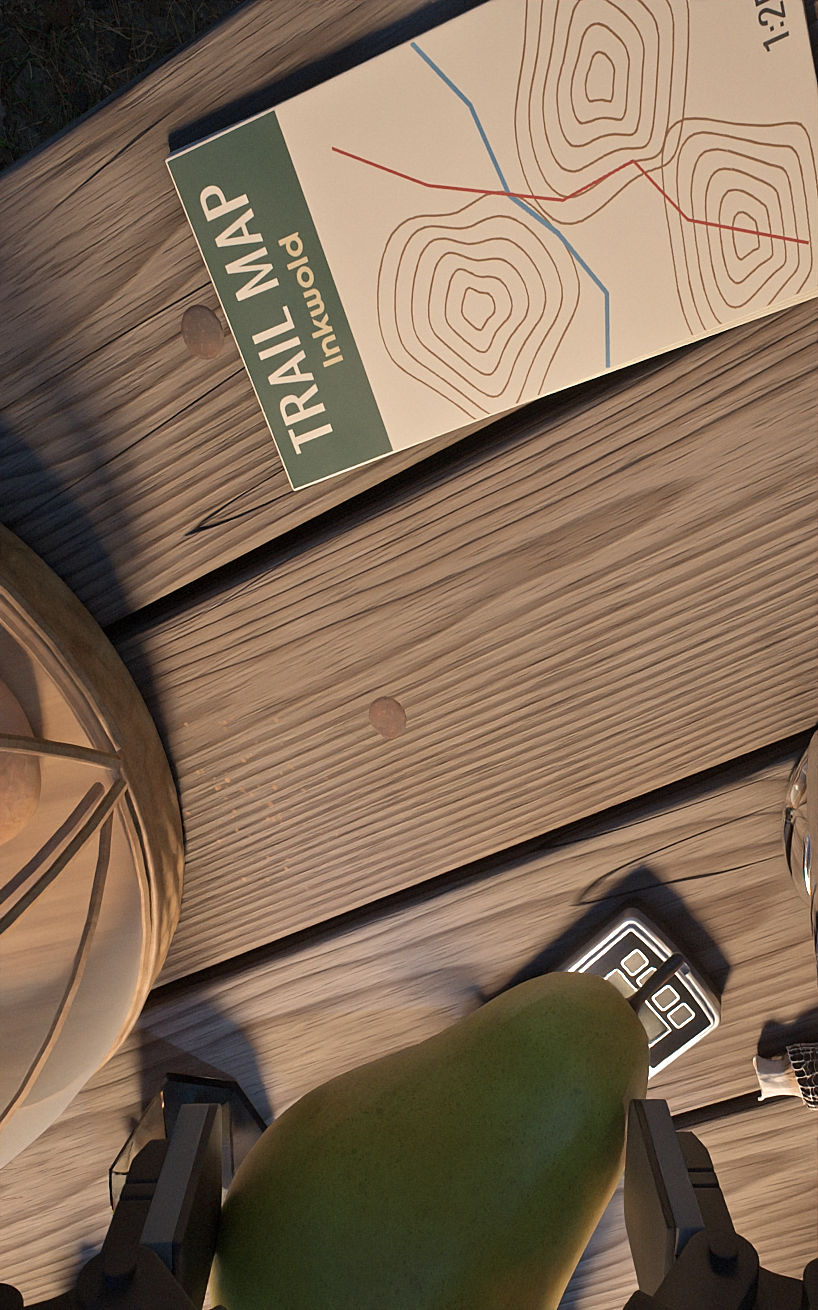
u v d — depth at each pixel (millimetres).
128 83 424
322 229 428
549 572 477
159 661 520
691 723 497
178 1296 177
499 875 544
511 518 470
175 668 520
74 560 504
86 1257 696
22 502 496
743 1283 189
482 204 417
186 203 430
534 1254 222
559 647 491
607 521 465
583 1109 230
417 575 486
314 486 475
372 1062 241
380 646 502
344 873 555
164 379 465
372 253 429
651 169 405
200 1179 204
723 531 460
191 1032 610
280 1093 620
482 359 439
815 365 430
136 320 457
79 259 450
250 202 427
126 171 434
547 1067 230
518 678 499
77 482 489
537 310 429
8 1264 708
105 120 428
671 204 408
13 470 490
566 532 469
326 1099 230
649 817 520
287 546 499
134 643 518
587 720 503
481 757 518
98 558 502
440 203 418
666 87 394
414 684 507
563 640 489
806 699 486
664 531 464
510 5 390
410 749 521
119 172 435
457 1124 223
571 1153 228
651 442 450
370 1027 593
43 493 493
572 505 464
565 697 500
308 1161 218
